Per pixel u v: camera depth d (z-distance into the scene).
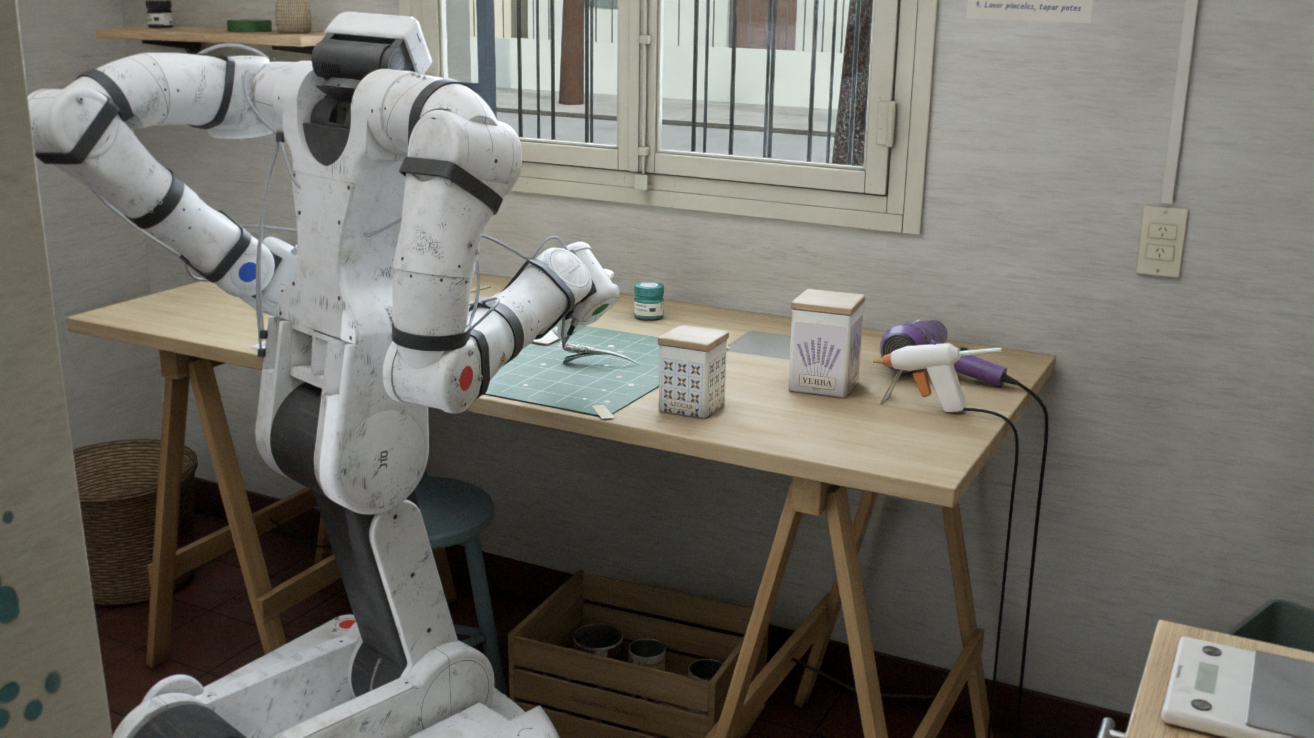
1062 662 2.414
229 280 1.736
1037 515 2.094
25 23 2.858
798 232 2.431
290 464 1.691
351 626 1.939
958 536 2.319
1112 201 2.154
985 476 2.387
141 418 3.337
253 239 1.744
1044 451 2.059
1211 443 2.183
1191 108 2.059
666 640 2.612
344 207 1.591
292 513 2.916
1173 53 2.050
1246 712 1.089
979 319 2.314
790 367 2.016
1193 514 2.228
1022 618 2.428
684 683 2.266
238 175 3.051
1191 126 2.066
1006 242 2.255
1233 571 2.222
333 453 1.614
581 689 2.361
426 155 1.459
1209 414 2.172
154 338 2.280
